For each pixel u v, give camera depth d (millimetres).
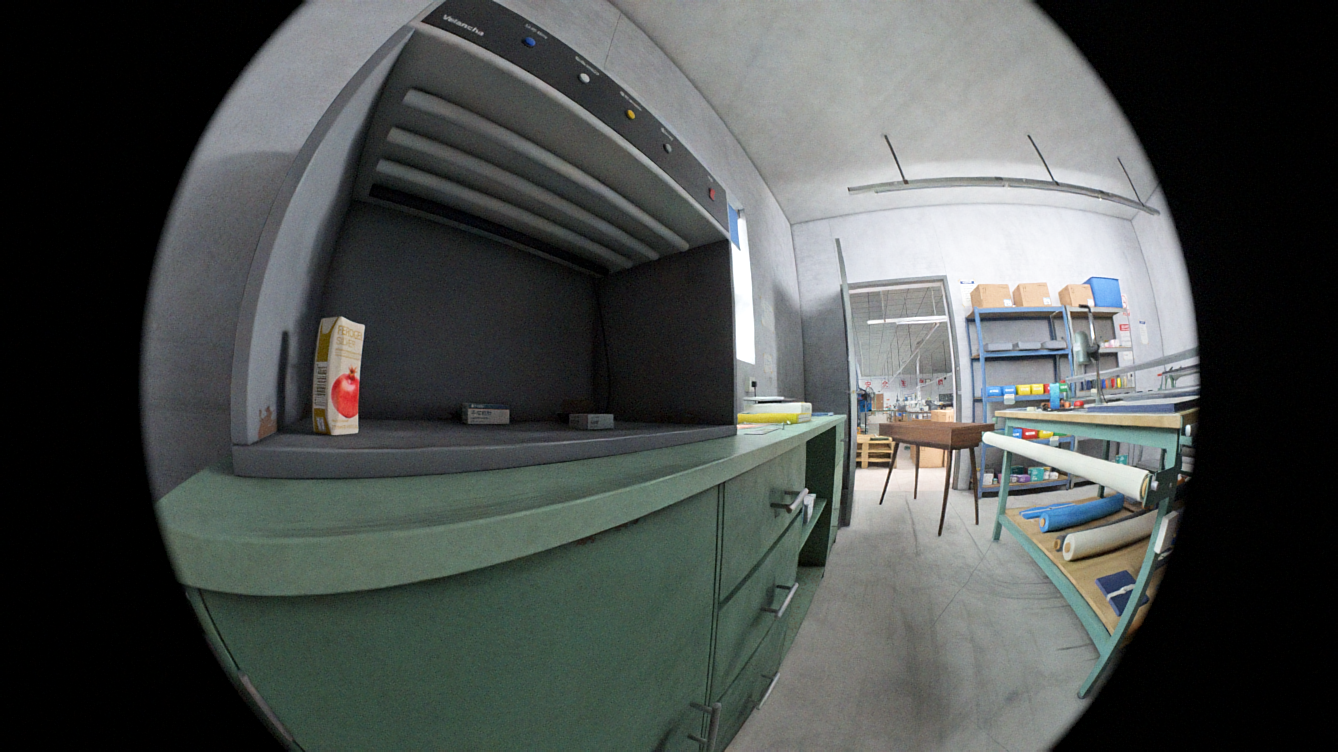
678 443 460
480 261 588
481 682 110
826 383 3316
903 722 366
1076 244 1301
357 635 66
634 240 640
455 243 535
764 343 2282
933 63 875
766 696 479
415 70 159
